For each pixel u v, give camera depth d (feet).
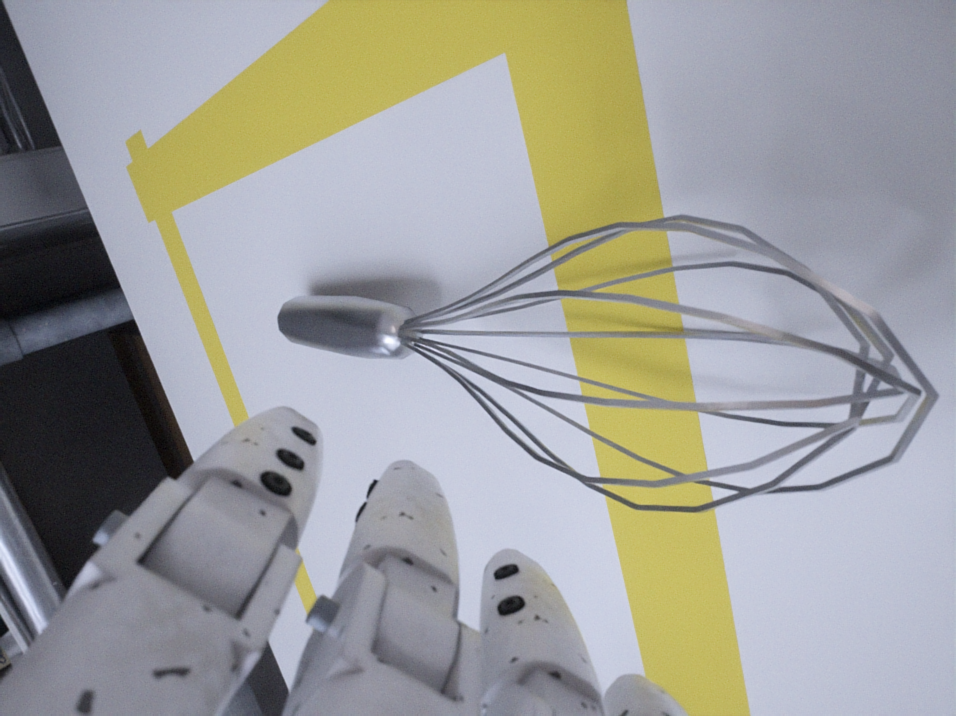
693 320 0.508
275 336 1.138
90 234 3.582
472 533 0.888
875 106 0.368
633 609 0.694
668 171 0.476
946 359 0.390
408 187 0.707
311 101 0.781
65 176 2.071
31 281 3.945
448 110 0.619
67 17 1.312
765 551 0.540
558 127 0.532
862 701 0.525
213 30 0.894
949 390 0.395
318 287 0.950
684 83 0.443
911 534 0.445
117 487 4.302
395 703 0.171
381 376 0.911
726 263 0.455
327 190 0.832
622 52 0.467
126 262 1.683
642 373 0.564
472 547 0.902
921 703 0.487
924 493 0.428
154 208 1.355
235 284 1.184
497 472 0.787
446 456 0.862
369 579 0.207
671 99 0.454
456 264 0.696
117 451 4.291
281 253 0.998
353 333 0.727
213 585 0.176
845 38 0.367
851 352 0.389
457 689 0.192
